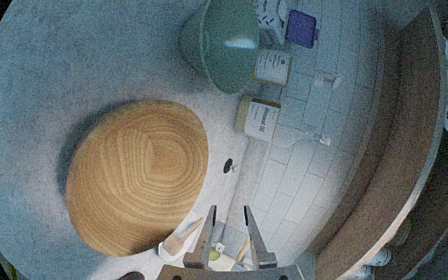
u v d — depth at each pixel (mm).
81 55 53
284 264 508
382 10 177
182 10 109
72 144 67
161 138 134
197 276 67
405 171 173
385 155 275
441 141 151
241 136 399
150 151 137
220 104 250
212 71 157
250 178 492
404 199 150
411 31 110
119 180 110
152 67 115
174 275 64
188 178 152
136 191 128
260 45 314
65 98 53
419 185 123
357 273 251
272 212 489
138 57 97
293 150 422
